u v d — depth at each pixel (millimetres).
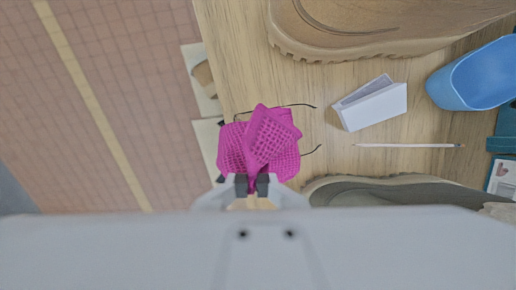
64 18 870
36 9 861
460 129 231
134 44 896
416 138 238
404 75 211
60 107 1034
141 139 1083
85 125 1067
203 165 1127
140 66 932
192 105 993
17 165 1195
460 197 167
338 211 55
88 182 1217
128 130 1065
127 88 976
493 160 240
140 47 901
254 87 224
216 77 222
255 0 192
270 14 159
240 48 209
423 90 216
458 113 224
